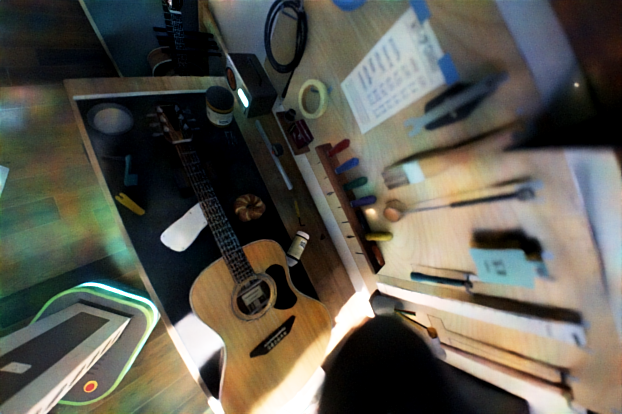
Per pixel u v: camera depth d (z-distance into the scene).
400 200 0.426
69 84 0.424
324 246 0.749
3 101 0.835
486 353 0.381
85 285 0.769
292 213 0.705
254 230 0.604
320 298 0.680
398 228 0.460
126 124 0.473
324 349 0.530
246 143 0.671
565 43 0.179
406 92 0.327
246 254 0.478
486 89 0.215
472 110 0.252
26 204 0.818
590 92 0.178
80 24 1.108
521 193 0.251
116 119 0.462
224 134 0.625
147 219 0.456
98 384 0.670
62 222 0.885
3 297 0.702
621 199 0.184
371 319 0.138
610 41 0.111
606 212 0.197
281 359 0.458
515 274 0.259
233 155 0.627
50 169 0.900
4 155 0.803
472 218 0.317
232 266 0.448
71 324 0.569
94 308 0.717
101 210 0.991
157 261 0.446
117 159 0.441
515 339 0.322
